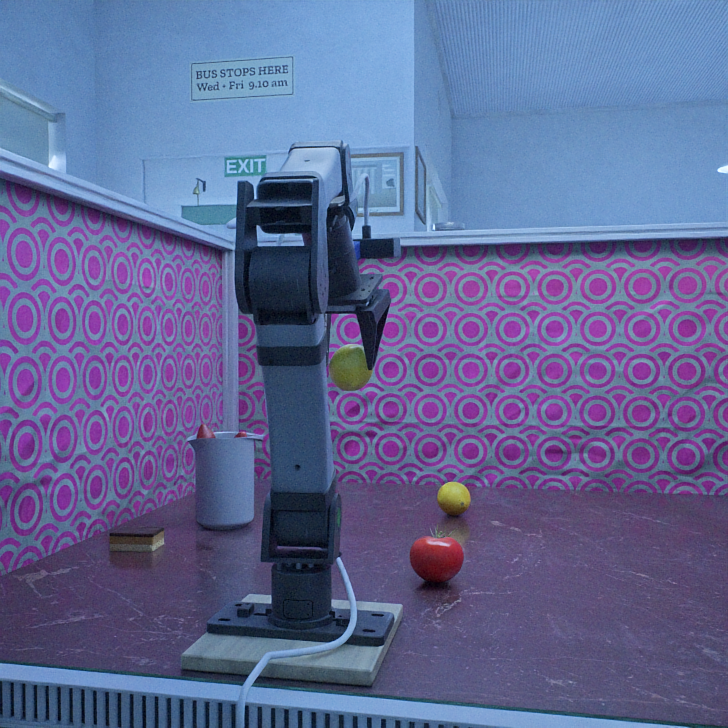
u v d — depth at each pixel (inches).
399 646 31.76
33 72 196.99
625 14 254.56
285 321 30.64
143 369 57.19
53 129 212.26
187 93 221.70
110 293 52.57
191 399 65.49
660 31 268.76
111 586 39.81
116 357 53.39
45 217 45.39
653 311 65.40
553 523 54.19
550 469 67.45
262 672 28.71
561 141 355.62
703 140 344.78
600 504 60.82
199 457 52.24
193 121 221.58
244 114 218.85
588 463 66.79
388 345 70.10
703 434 64.83
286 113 216.68
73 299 48.26
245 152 218.23
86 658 30.54
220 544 48.38
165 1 222.19
